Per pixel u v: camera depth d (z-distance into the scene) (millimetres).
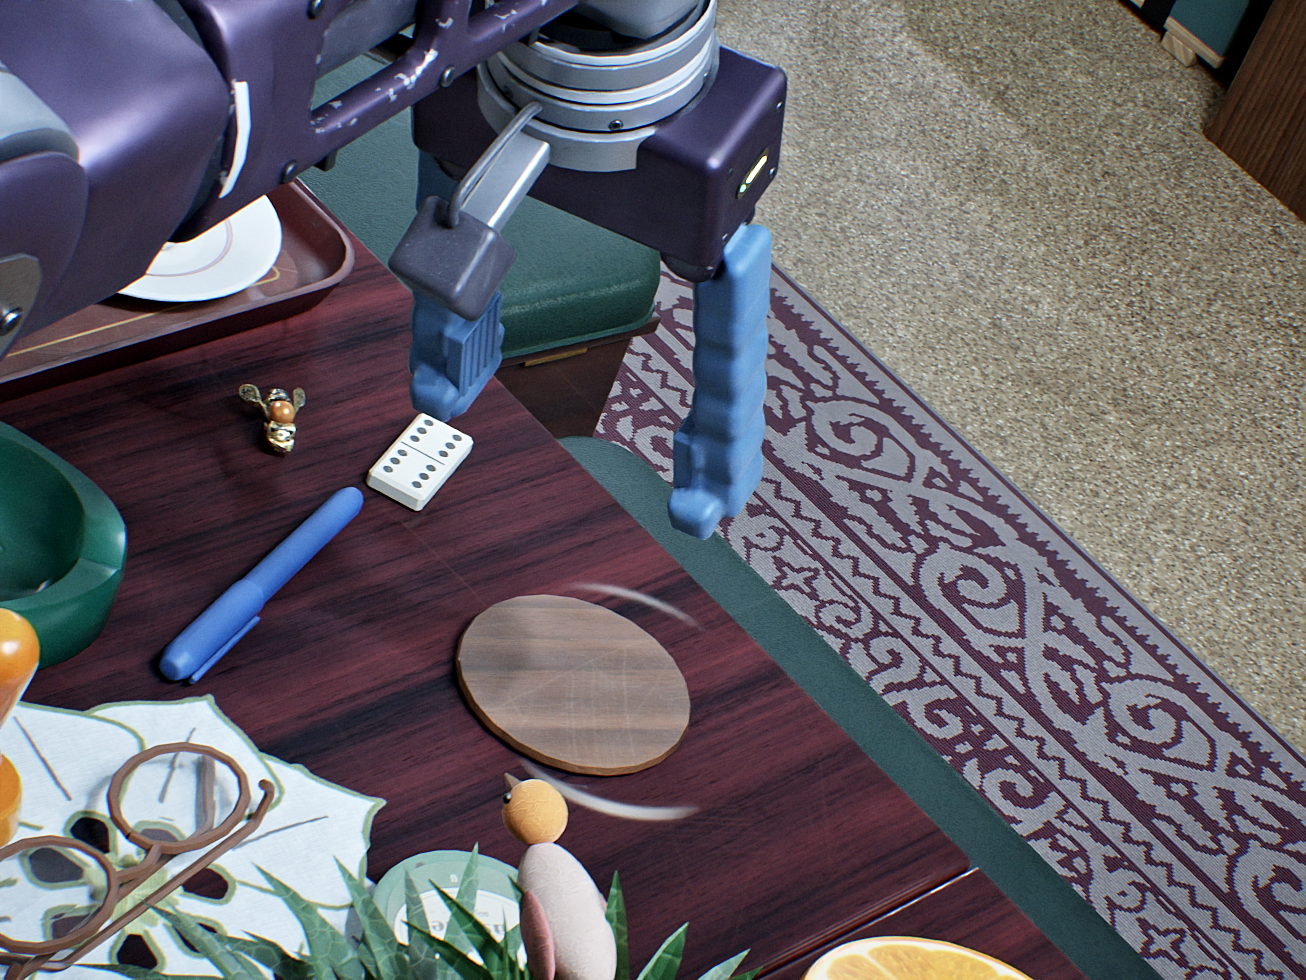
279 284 1217
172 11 594
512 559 1142
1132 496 2375
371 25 663
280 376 1180
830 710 1411
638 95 812
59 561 1045
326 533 1105
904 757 1404
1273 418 2530
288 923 969
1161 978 1350
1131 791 2093
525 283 1598
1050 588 2240
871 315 2450
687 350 2321
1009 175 2693
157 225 597
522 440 1198
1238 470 2452
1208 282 2665
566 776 1063
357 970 771
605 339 1665
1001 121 2763
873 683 2093
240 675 1049
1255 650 2274
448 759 1050
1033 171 2713
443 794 1037
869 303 2462
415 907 791
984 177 2676
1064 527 2314
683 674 1123
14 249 513
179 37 583
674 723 1093
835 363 2371
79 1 572
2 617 903
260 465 1136
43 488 1051
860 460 2285
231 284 1183
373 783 1030
